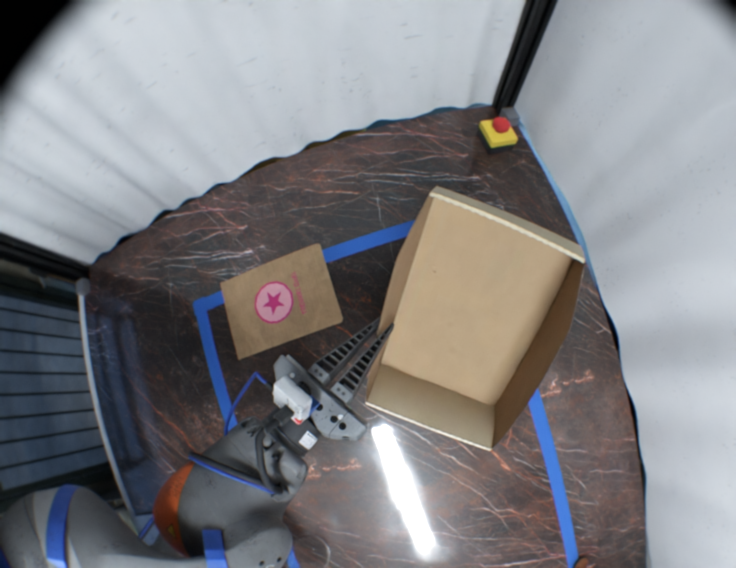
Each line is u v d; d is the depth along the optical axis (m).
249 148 0.680
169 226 0.735
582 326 0.710
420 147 0.746
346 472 0.687
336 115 0.683
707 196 0.324
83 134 0.353
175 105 0.432
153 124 0.452
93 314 0.717
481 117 0.755
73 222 0.545
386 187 0.737
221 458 0.316
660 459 0.602
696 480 0.475
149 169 0.564
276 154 0.736
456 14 0.444
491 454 0.689
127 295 0.720
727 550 0.346
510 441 0.691
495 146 0.709
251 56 0.411
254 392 0.700
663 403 0.574
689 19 0.181
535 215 0.732
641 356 0.619
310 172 0.742
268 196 0.737
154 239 0.732
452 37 0.510
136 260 0.728
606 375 0.701
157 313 0.716
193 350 0.708
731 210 0.287
